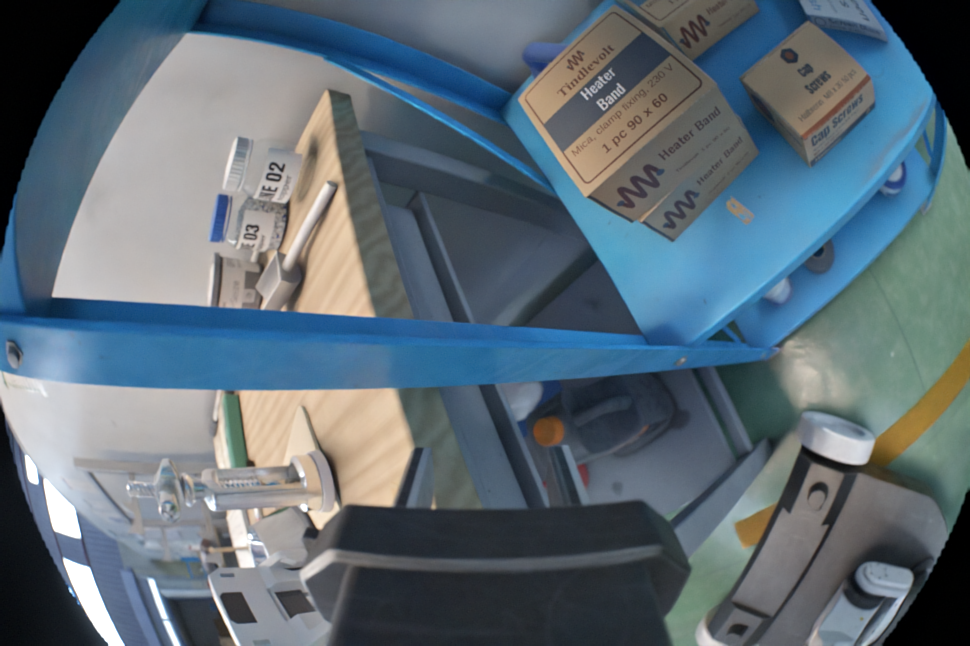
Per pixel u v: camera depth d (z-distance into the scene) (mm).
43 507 3094
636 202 306
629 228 410
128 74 112
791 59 221
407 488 148
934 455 429
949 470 362
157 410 869
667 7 288
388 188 642
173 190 444
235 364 129
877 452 580
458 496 240
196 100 355
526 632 78
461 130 427
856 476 510
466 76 486
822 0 182
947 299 436
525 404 1024
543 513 117
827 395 704
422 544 104
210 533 1026
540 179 479
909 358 537
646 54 241
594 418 746
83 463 763
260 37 302
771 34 267
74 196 96
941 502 354
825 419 671
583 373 287
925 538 302
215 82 351
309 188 408
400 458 249
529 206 661
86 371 89
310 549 112
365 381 177
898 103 168
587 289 980
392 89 392
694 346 379
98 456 904
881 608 292
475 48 472
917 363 516
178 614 6541
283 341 130
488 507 295
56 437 679
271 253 508
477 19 431
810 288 630
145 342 97
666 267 380
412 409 257
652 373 850
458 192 580
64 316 92
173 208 468
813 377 735
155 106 320
